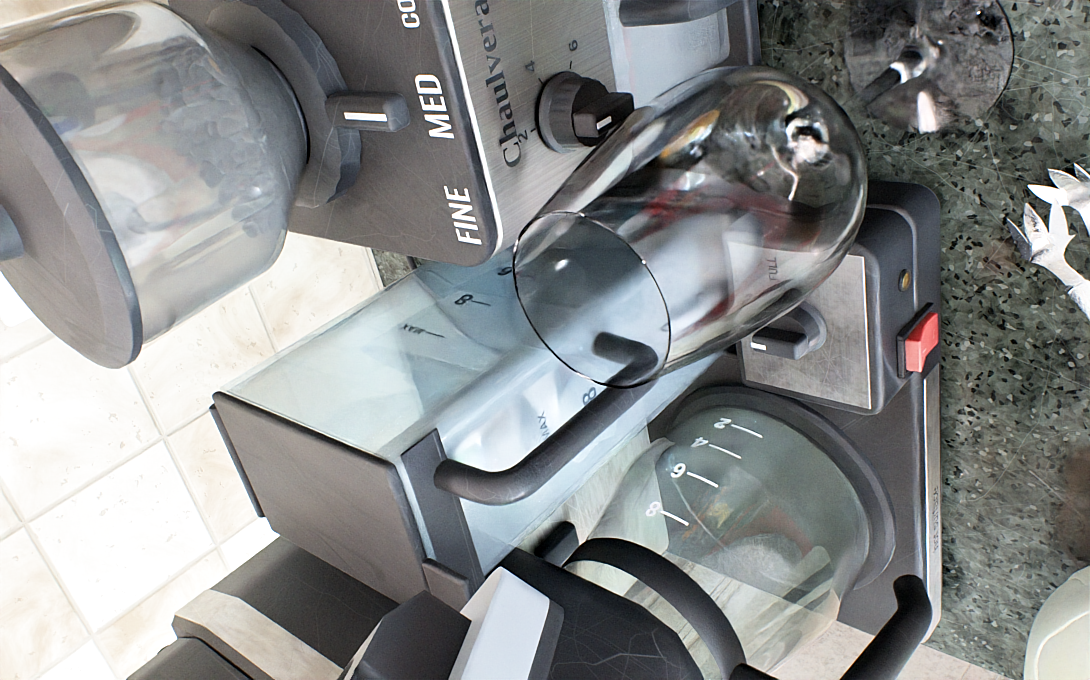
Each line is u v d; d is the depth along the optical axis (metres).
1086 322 0.412
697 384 0.538
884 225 0.398
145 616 0.687
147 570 0.681
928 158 0.422
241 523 0.731
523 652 0.078
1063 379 0.432
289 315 0.725
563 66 0.347
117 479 0.652
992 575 0.514
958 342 0.458
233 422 0.403
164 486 0.678
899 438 0.464
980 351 0.452
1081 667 0.396
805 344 0.407
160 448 0.670
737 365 0.510
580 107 0.337
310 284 0.734
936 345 0.449
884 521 0.491
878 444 0.474
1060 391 0.436
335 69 0.342
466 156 0.322
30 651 0.630
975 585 0.525
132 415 0.650
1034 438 0.456
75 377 0.617
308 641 0.389
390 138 0.345
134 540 0.669
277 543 0.465
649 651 0.352
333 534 0.391
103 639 0.667
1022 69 0.378
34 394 0.601
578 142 0.340
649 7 0.367
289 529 0.424
